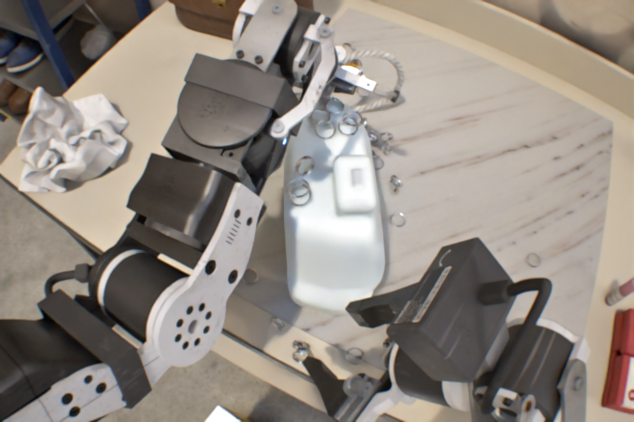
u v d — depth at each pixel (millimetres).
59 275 280
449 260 235
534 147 624
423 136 630
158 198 275
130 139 630
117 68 713
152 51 733
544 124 650
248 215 288
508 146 624
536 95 683
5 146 1719
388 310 377
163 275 269
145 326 250
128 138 632
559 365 211
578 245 539
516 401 204
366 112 651
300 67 313
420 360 223
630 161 621
